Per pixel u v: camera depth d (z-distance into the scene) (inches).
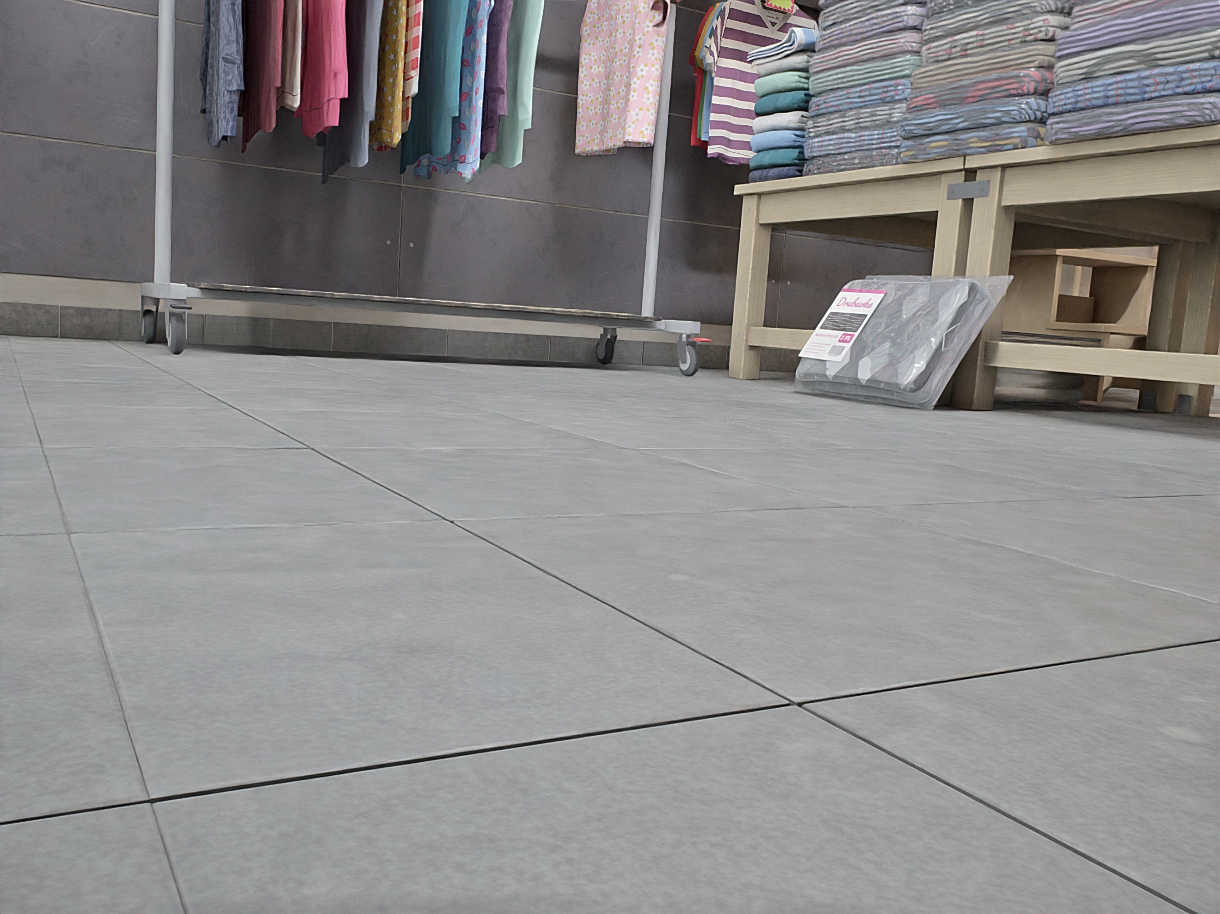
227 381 57.51
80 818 9.20
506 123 94.35
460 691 12.92
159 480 25.93
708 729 12.27
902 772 11.43
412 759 10.96
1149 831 10.42
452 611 16.35
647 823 9.85
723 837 9.68
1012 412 79.72
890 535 25.39
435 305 92.17
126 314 94.29
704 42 112.23
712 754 11.56
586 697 13.02
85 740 10.80
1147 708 14.09
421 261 106.90
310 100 90.99
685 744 11.78
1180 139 64.42
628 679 13.79
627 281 118.90
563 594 17.82
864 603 18.66
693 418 54.74
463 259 109.05
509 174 110.19
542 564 19.92
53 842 8.77
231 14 77.48
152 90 92.80
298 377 64.13
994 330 78.93
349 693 12.60
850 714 13.09
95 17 89.89
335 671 13.32
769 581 19.82
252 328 99.74
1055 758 12.13
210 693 12.29
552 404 57.20
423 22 93.93
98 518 21.18
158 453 30.28
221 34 82.46
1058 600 19.90
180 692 12.26
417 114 95.35
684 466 35.42
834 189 92.61
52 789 9.71
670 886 8.77
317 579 17.68
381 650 14.26
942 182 81.50
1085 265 124.20
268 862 8.71
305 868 8.66
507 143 94.27
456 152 91.92
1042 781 11.45
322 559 19.09
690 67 118.96
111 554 18.39
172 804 9.58
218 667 13.17
